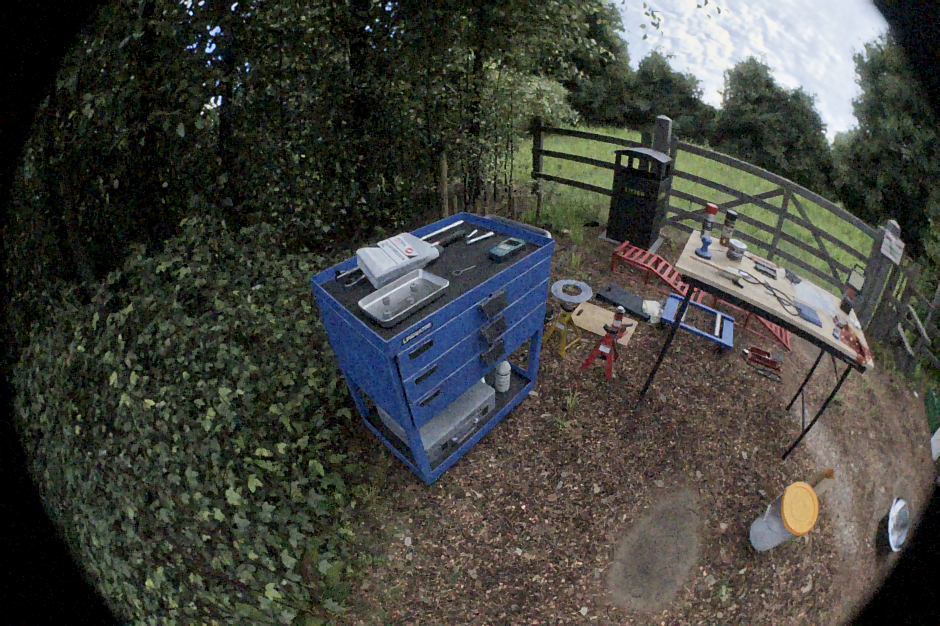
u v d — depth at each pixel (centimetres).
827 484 72.2
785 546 69.9
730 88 1059.2
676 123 1344.6
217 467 70.2
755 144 1115.3
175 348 100.3
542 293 124.7
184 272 94.2
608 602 79.3
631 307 232.7
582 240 324.4
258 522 79.2
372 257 98.6
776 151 957.4
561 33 276.8
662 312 222.2
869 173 578.0
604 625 70.5
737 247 125.4
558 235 348.0
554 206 365.6
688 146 289.0
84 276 72.9
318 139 280.6
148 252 156.0
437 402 97.8
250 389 108.2
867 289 175.2
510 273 102.1
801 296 104.2
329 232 344.2
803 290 108.6
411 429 95.0
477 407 134.2
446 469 124.0
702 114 1348.9
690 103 1341.1
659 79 1327.0
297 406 122.8
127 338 89.6
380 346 76.3
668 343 145.0
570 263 287.2
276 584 68.2
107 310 94.2
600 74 1343.2
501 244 116.1
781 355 181.4
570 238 332.0
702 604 65.3
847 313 89.8
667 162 272.7
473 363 105.2
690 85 1283.6
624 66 1316.0
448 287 98.9
